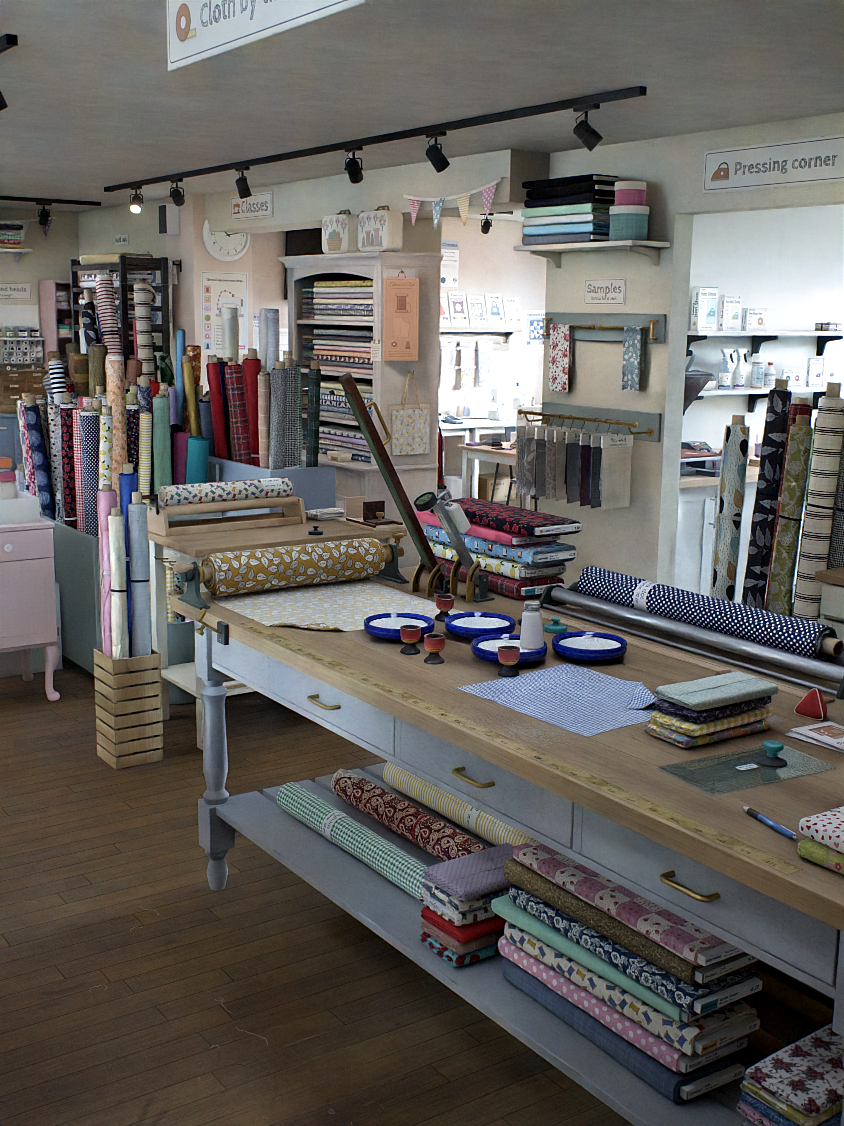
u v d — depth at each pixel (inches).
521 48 158.34
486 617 130.84
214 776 145.87
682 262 238.49
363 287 299.66
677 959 91.35
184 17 97.36
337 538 202.42
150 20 145.82
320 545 147.44
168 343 274.23
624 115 210.71
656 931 92.40
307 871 129.81
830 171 206.36
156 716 189.71
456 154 266.43
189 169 302.88
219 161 285.41
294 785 144.18
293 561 144.33
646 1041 94.04
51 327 435.13
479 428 435.67
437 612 137.93
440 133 222.99
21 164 297.33
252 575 141.53
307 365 324.93
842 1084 83.97
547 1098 110.57
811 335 309.73
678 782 88.92
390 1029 120.83
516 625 132.79
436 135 224.00
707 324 281.60
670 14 139.24
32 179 332.48
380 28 148.24
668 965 92.00
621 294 248.69
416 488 305.27
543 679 113.32
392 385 296.60
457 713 103.47
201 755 193.99
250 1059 115.68
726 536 185.59
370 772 158.60
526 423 362.13
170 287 380.39
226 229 362.00
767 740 93.11
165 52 164.03
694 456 258.21
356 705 117.36
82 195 378.54
